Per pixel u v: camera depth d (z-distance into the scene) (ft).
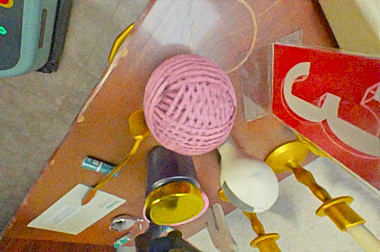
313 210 0.952
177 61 0.336
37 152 3.410
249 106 0.668
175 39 0.468
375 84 0.290
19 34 1.577
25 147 3.286
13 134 3.071
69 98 2.862
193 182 0.580
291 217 1.013
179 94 0.303
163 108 0.327
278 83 0.566
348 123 0.371
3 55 1.652
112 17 2.296
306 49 0.401
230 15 0.457
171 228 1.203
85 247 2.003
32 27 1.578
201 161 0.826
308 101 0.463
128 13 2.303
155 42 0.463
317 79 0.405
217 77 0.329
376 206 0.786
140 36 0.447
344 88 0.348
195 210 0.574
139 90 0.539
